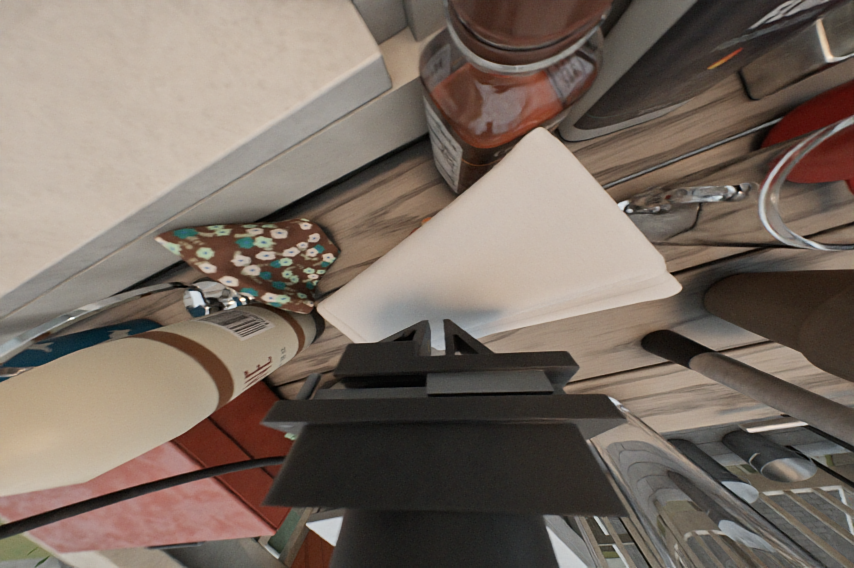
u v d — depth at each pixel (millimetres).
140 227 139
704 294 200
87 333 240
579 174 88
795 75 134
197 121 103
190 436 203
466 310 135
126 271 190
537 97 104
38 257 140
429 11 89
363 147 142
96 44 98
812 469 1008
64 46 100
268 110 98
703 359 172
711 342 212
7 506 274
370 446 52
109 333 249
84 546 284
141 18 93
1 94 110
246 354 158
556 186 91
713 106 160
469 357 71
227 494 205
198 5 89
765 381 141
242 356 155
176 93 100
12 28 100
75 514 133
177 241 146
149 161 112
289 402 63
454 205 106
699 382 226
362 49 87
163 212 133
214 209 148
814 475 1068
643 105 133
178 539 245
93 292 208
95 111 107
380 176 201
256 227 172
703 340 212
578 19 51
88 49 99
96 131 110
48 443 88
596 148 176
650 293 105
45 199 126
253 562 489
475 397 58
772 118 158
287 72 93
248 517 213
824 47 122
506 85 104
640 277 102
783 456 1006
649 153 173
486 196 99
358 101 106
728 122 161
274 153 119
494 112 108
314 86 93
